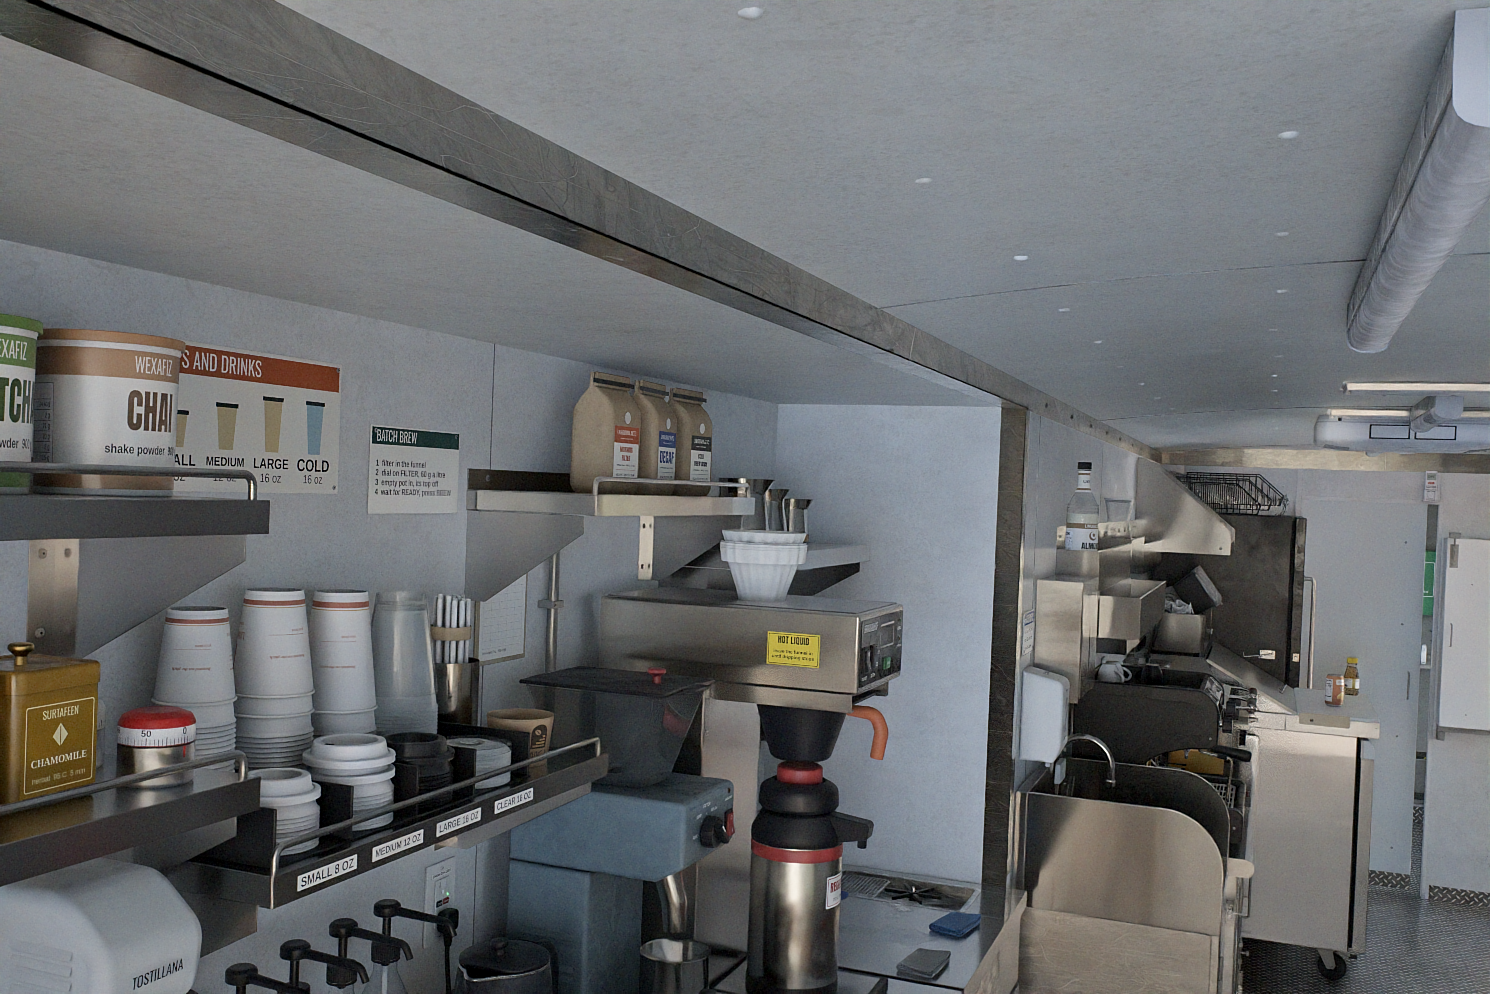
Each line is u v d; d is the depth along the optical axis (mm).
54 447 1082
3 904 1068
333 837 1324
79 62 650
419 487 1790
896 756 2970
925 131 999
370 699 1520
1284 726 4932
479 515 1897
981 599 2899
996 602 2884
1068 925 2891
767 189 1142
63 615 1255
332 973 1540
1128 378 2874
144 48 624
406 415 1762
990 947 2482
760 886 2123
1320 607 6263
